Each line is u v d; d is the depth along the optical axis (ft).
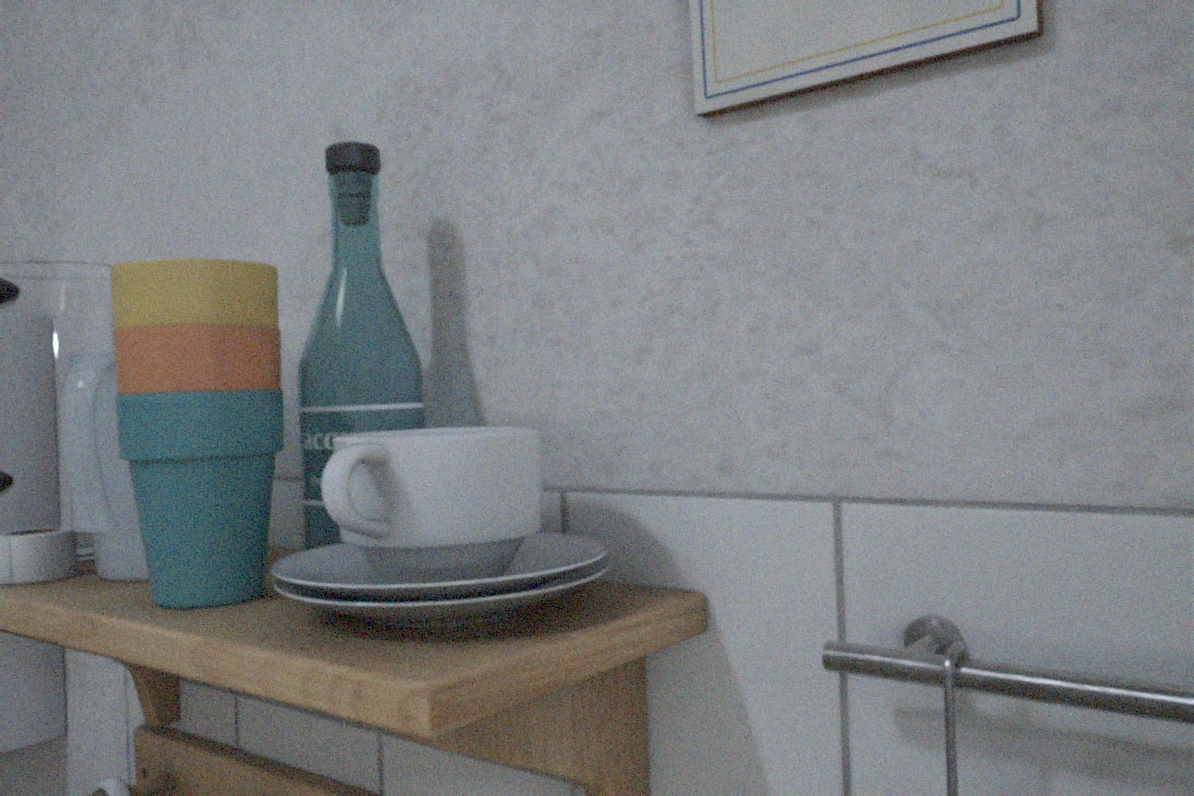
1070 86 1.256
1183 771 1.171
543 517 1.751
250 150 2.298
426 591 1.272
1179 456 1.194
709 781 1.560
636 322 1.663
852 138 1.430
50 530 1.947
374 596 1.297
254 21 2.277
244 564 1.590
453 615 1.312
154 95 2.538
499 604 1.300
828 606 1.434
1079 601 1.234
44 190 2.907
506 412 1.842
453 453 1.347
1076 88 1.252
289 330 2.227
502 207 1.836
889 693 1.382
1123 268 1.225
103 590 1.749
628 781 1.579
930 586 1.345
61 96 2.832
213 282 1.532
